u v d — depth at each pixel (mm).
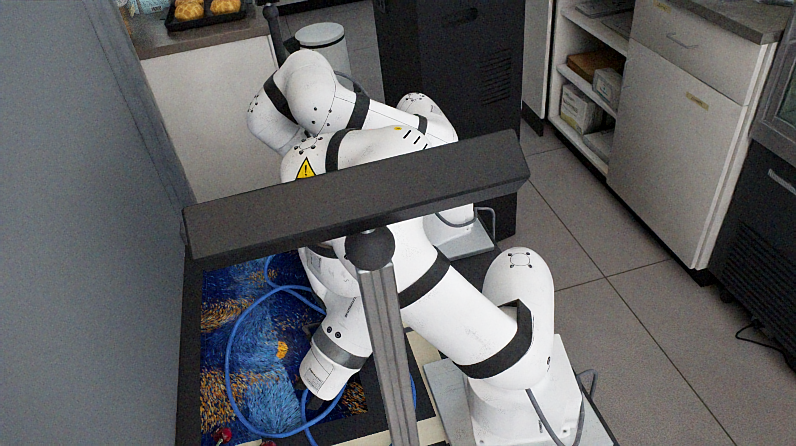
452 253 1038
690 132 1656
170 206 1111
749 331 1728
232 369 896
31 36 652
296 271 1058
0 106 544
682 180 1747
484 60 1660
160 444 748
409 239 464
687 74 1607
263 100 838
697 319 1785
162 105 1721
